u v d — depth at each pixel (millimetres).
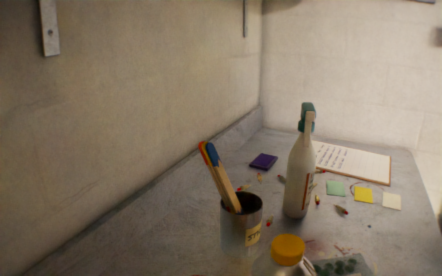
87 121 390
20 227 305
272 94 1078
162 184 562
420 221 529
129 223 483
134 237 501
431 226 508
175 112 597
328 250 480
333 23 880
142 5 443
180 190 631
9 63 264
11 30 256
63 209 369
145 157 530
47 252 346
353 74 911
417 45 772
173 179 597
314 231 533
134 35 443
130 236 490
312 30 922
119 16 403
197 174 694
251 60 957
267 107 1107
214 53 708
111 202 461
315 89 994
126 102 458
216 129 795
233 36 793
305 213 574
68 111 356
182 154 652
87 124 391
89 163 405
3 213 281
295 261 281
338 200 632
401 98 858
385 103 891
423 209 569
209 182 725
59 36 318
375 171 748
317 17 897
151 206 538
